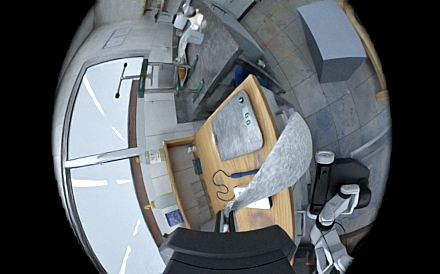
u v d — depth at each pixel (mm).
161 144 598
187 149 618
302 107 738
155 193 477
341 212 195
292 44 649
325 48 211
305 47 548
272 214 247
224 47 348
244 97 280
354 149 286
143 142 540
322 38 199
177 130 698
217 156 460
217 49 384
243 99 284
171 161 608
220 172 456
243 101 285
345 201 192
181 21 665
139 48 614
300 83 707
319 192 489
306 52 559
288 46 693
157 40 779
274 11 629
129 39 529
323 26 153
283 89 793
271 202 240
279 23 660
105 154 332
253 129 270
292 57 700
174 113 719
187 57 687
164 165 571
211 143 488
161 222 444
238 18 1016
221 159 407
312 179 677
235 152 337
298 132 232
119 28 400
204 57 478
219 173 464
